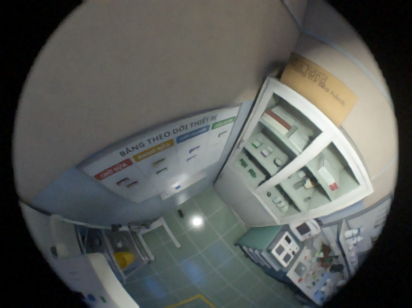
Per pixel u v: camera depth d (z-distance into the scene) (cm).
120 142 30.9
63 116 11.8
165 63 23.3
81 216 35.2
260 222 108.6
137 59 17.9
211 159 91.9
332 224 48.1
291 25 23.0
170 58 22.8
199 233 137.5
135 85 22.9
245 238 113.8
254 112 64.3
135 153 37.9
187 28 17.4
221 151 92.5
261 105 57.9
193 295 67.4
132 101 25.7
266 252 64.0
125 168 39.3
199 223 147.4
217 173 152.2
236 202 136.2
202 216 154.8
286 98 43.0
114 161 33.0
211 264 107.1
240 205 134.8
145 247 102.4
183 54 23.7
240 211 141.7
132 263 71.7
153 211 112.5
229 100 52.3
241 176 105.1
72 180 22.6
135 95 25.0
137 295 45.6
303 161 47.1
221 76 37.8
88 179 29.3
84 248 25.1
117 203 55.0
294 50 43.3
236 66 37.1
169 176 68.9
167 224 139.3
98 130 23.3
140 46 15.7
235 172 109.8
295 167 52.9
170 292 66.1
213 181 178.5
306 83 33.4
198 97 40.1
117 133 29.0
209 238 133.9
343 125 36.9
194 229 140.6
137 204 68.7
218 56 29.7
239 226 148.6
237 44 28.2
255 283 80.2
